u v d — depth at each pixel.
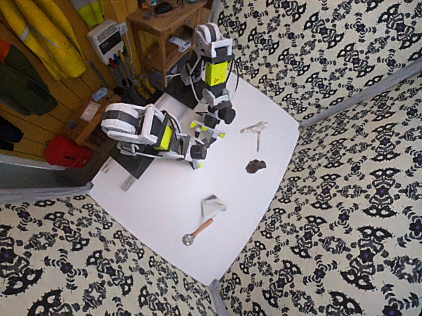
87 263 0.280
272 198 0.597
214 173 0.627
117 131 0.280
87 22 0.709
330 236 0.246
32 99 0.678
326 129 0.470
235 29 0.517
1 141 0.623
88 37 0.802
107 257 0.348
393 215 0.116
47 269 0.193
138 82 1.564
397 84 0.160
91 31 0.793
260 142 0.658
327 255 0.223
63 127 1.154
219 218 0.584
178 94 0.665
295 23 0.331
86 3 0.595
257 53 0.550
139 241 0.555
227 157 0.643
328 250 0.228
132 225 0.581
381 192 0.163
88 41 0.853
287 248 0.355
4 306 0.087
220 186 0.615
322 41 0.308
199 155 0.441
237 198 0.602
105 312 0.192
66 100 1.038
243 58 0.625
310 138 0.558
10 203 0.238
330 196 0.315
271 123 0.681
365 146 0.254
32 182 0.911
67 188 0.466
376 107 0.240
